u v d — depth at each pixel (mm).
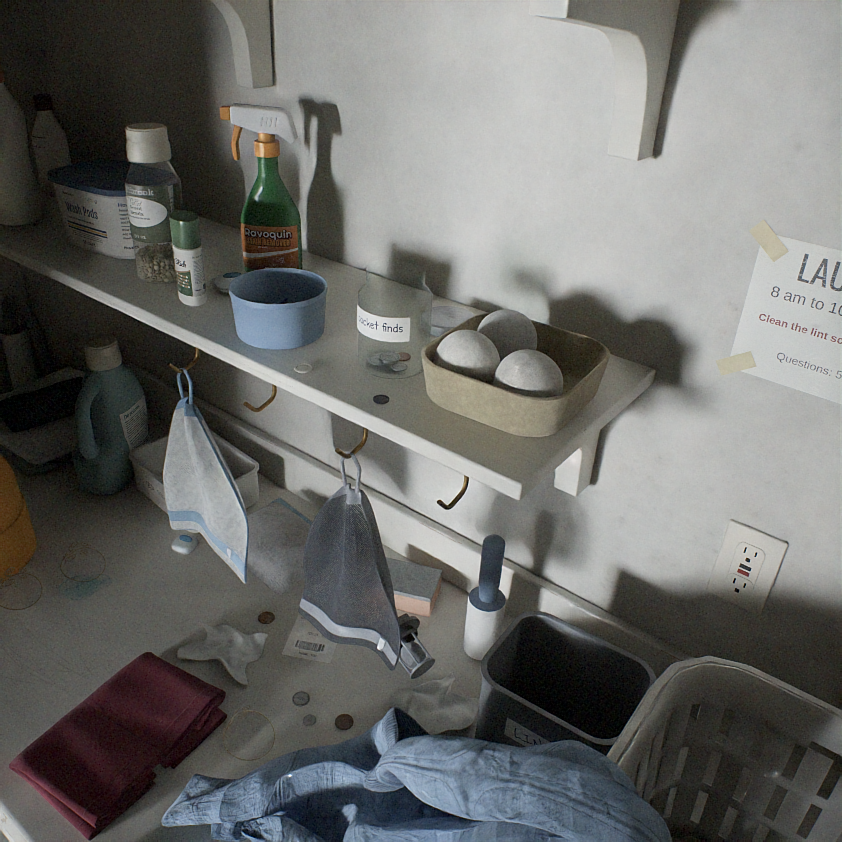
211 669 1074
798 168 711
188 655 1091
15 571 1209
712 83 728
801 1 655
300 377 832
